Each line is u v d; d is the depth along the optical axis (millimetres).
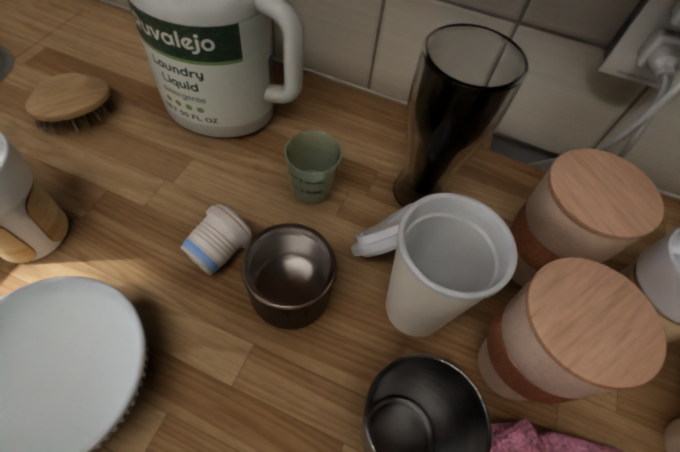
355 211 481
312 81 595
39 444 322
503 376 333
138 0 394
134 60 597
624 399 388
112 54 601
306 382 378
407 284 320
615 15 400
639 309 286
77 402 346
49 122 501
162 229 452
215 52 418
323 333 403
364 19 508
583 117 491
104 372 359
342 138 540
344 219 474
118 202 467
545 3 416
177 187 483
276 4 396
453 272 389
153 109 547
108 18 645
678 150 476
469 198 330
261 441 351
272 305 348
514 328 302
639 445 368
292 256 427
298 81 461
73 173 485
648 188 344
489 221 329
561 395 298
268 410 364
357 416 366
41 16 637
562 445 345
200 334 395
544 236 362
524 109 514
